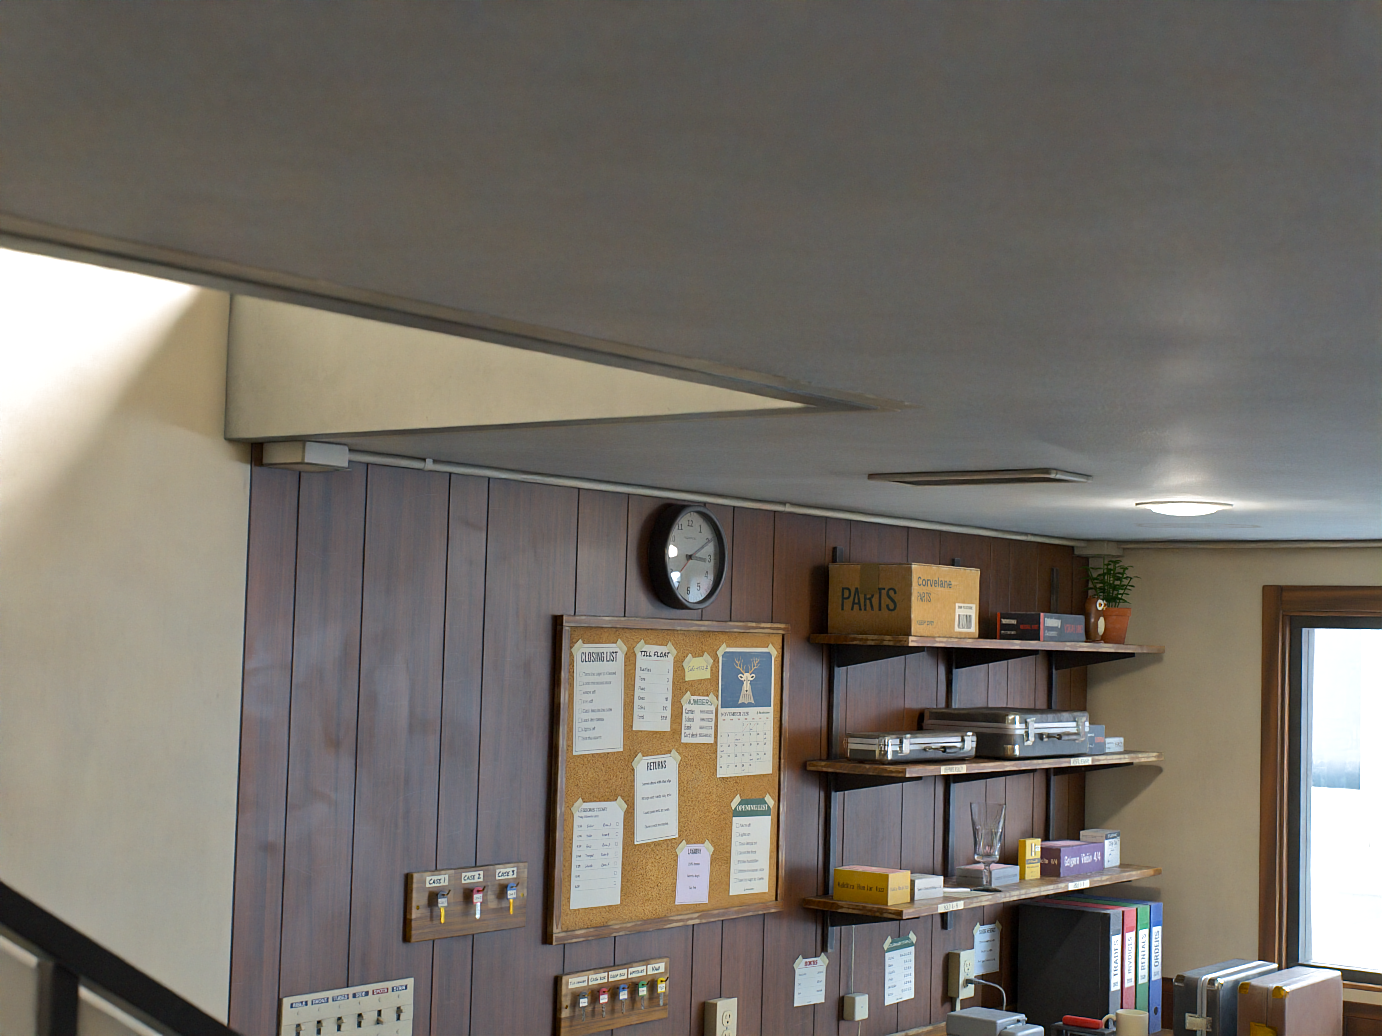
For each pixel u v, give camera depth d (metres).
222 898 3.267
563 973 3.920
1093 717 5.668
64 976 1.668
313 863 3.420
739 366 2.273
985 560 5.241
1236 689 5.426
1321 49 1.029
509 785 3.805
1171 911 5.494
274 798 3.355
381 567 3.554
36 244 1.632
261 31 1.050
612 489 3.989
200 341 3.248
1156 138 1.215
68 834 3.039
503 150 1.292
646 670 4.111
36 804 2.996
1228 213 1.416
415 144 1.283
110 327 3.112
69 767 3.042
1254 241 1.509
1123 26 1.000
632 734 4.074
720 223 1.499
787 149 1.268
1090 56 1.052
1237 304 1.781
